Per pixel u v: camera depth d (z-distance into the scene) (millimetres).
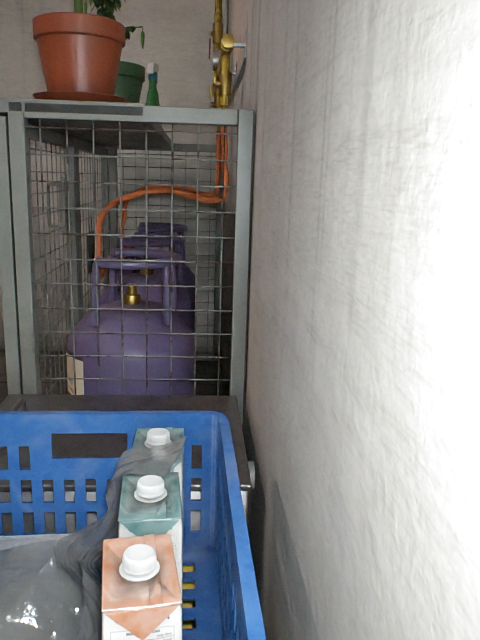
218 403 1182
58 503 786
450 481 247
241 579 456
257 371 1030
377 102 357
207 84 2395
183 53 2361
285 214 728
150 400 1185
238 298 1202
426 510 272
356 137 404
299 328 617
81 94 1144
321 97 522
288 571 662
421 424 280
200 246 2547
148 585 452
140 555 465
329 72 491
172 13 2324
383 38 347
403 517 302
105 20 1139
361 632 373
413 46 297
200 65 2376
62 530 796
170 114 1110
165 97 2396
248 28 1337
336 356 453
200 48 2361
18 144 1104
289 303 686
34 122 1288
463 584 233
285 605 680
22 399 1059
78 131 1527
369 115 374
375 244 357
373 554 351
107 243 2407
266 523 869
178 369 1333
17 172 1116
